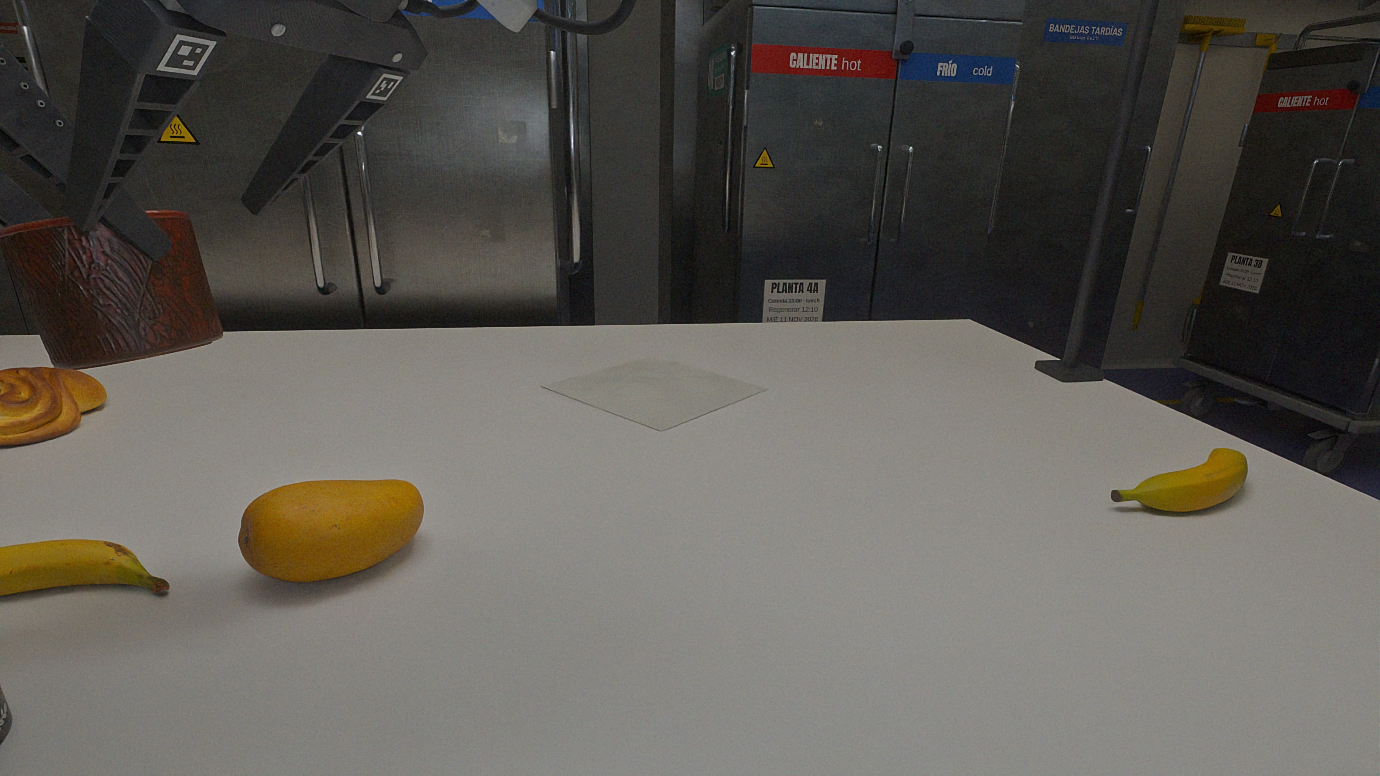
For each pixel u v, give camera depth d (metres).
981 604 0.454
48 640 0.398
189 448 0.642
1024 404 0.818
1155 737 0.354
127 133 0.274
